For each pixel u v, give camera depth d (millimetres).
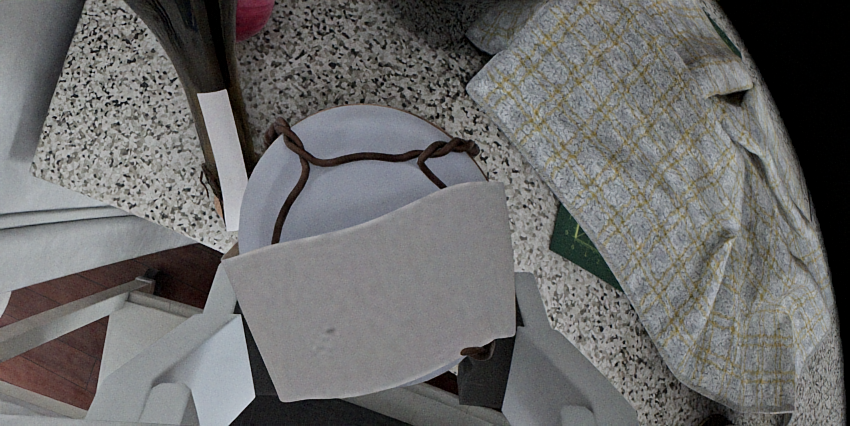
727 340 192
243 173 304
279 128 51
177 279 1318
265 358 60
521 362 77
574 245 258
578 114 225
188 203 363
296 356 57
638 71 177
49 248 536
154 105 349
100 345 1451
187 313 1121
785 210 116
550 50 219
